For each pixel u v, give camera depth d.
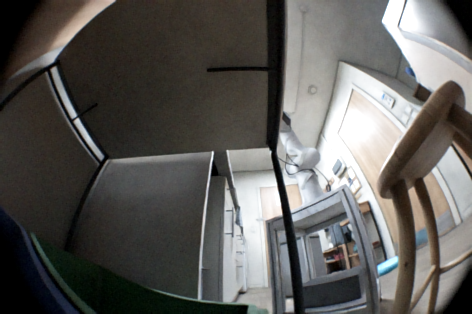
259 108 0.391
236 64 0.303
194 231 0.339
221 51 0.279
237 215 0.982
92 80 0.261
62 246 0.177
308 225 0.730
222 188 0.802
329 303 0.274
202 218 0.365
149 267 0.258
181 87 0.336
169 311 0.136
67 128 0.298
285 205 0.312
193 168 0.493
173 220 0.360
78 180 0.353
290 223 0.281
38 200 0.131
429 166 0.130
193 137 0.457
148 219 0.359
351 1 0.867
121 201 0.399
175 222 0.356
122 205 0.388
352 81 1.475
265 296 1.115
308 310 0.284
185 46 0.261
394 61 1.341
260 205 2.815
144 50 0.249
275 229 0.591
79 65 0.208
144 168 0.507
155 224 0.349
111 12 0.142
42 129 0.168
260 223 2.550
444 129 0.063
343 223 1.534
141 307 0.129
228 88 0.347
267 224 0.620
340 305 0.230
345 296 0.253
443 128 0.062
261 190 3.074
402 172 0.125
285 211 0.303
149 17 0.190
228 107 0.387
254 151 3.004
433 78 0.176
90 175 0.427
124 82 0.297
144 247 0.297
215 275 0.481
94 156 0.421
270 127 0.433
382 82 1.002
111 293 0.130
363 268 0.242
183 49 0.266
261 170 3.452
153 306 0.137
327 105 2.225
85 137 0.404
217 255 0.547
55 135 0.237
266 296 1.110
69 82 0.229
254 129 0.442
